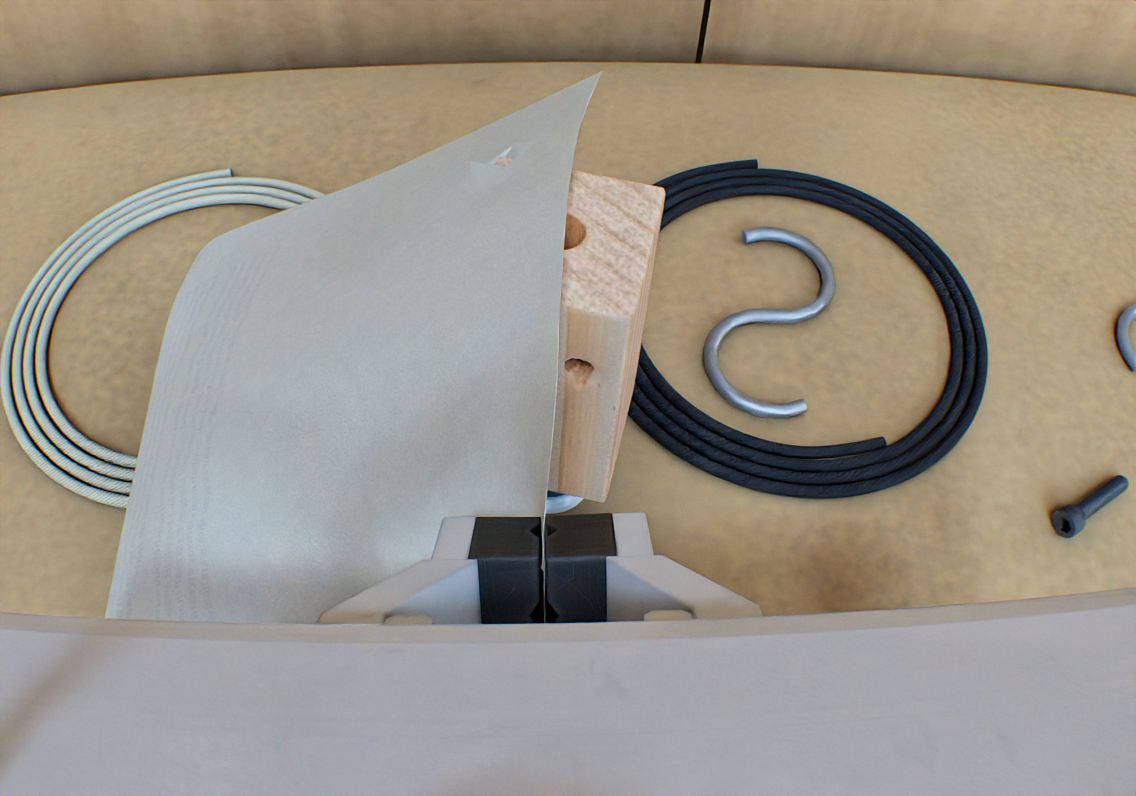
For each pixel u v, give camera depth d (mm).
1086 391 316
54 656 86
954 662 81
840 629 88
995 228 360
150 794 67
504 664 85
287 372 205
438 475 164
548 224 173
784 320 326
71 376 312
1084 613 86
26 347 314
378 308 194
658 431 300
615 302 193
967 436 305
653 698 79
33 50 400
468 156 240
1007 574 277
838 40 419
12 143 381
